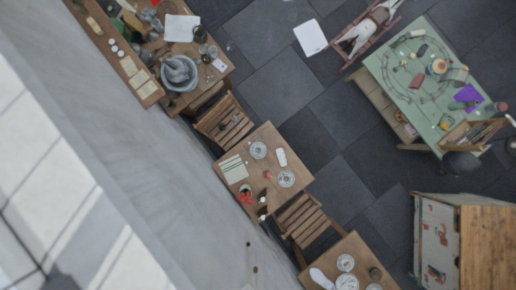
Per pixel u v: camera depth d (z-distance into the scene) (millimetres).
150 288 664
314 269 2088
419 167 2883
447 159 2448
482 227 2077
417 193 2702
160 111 1967
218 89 2688
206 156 2380
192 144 2186
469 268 2064
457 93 2288
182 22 2087
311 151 2888
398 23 2944
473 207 2083
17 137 665
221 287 907
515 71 2924
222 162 2143
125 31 1922
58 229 640
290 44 2943
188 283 747
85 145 764
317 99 2910
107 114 1058
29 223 627
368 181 2877
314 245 2850
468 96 2287
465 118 2268
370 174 2880
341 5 2953
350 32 2531
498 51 2932
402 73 2296
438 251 2390
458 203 2296
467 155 2342
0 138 654
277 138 2153
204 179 1734
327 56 2929
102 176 733
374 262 2116
